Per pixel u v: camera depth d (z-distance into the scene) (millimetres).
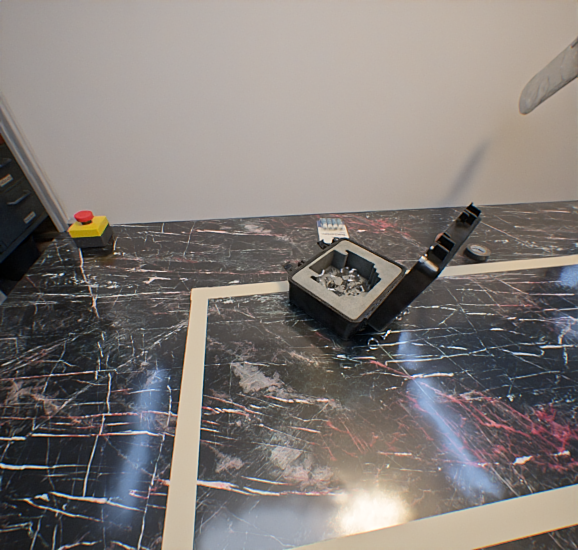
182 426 397
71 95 591
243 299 592
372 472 364
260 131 701
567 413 432
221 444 382
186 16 541
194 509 329
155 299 582
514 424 416
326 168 795
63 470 353
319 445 385
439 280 663
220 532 315
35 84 569
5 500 329
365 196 878
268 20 565
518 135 828
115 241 735
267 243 754
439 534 320
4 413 402
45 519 317
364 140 760
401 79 677
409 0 581
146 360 474
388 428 406
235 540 310
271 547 307
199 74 604
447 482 358
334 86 662
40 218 1552
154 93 613
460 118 765
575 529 328
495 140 826
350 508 335
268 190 809
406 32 617
